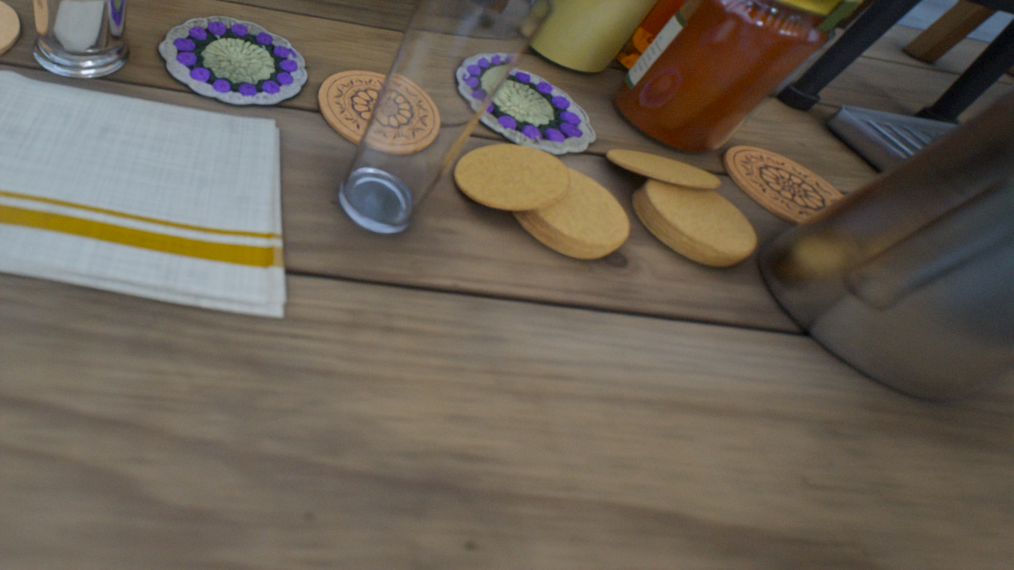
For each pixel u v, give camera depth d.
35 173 0.321
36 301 0.269
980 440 0.310
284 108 0.420
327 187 0.365
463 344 0.295
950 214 0.259
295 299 0.297
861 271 0.289
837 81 0.654
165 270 0.286
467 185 0.380
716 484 0.263
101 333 0.263
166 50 0.440
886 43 0.788
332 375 0.269
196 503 0.219
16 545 0.199
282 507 0.223
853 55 0.542
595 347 0.309
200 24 0.478
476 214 0.372
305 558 0.212
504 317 0.313
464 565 0.220
